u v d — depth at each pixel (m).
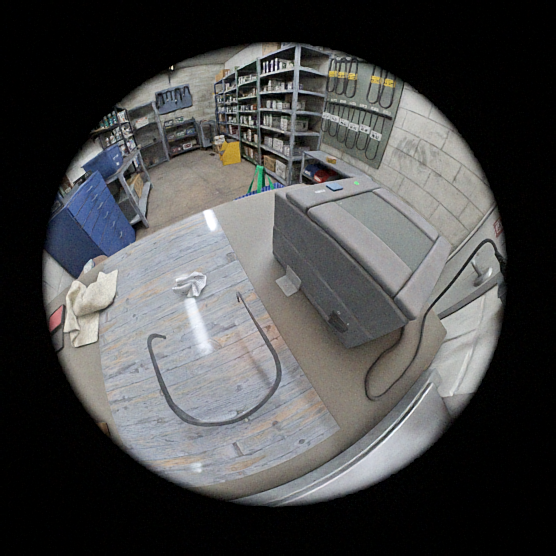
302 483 0.097
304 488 0.087
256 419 0.183
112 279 0.296
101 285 0.269
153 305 0.273
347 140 1.368
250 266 0.332
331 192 0.200
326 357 0.239
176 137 3.247
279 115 1.661
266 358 0.236
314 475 0.106
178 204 2.040
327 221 0.164
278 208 0.231
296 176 2.185
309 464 0.140
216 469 0.127
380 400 0.191
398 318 0.125
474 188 0.537
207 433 0.163
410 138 0.810
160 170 3.017
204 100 2.811
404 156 0.965
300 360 0.237
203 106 2.957
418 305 0.112
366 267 0.140
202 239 0.369
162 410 0.172
